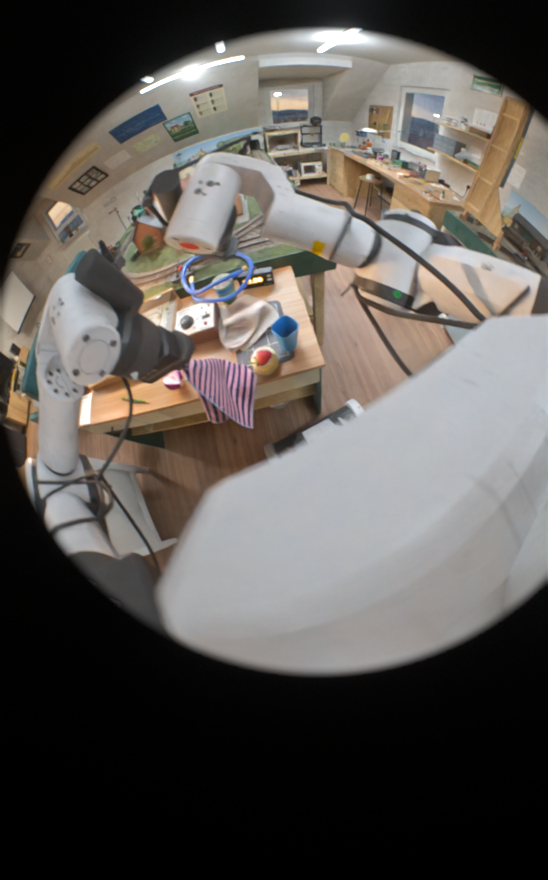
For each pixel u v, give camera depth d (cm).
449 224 113.4
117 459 110.1
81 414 51.2
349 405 120.4
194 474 114.0
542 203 67.4
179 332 29.9
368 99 158.1
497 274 15.7
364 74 102.2
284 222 20.8
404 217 22.0
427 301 23.8
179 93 72.6
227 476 115.4
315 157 290.0
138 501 80.1
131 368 19.1
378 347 156.9
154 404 57.0
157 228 81.0
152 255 88.4
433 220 144.0
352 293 180.7
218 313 68.8
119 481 74.6
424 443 5.5
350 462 6.0
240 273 69.1
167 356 25.9
